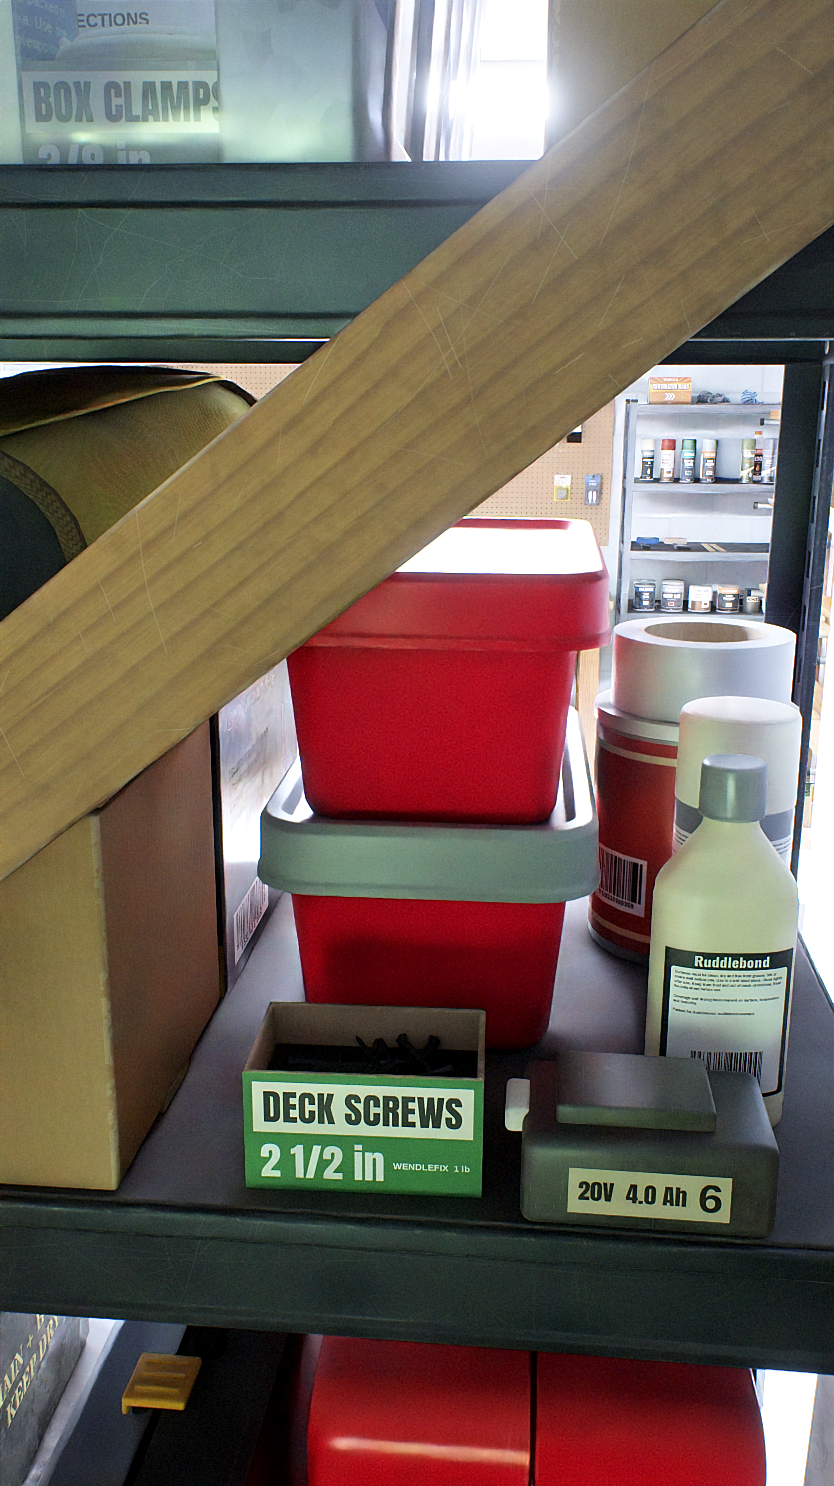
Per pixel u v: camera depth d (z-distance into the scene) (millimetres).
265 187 470
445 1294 588
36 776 416
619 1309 581
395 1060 629
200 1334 677
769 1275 565
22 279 490
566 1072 599
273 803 712
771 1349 578
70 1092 585
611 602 5974
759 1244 568
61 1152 594
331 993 722
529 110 2713
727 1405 637
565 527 901
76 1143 592
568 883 676
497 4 2253
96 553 395
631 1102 574
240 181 471
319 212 474
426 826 676
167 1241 595
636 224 356
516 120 3197
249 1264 594
